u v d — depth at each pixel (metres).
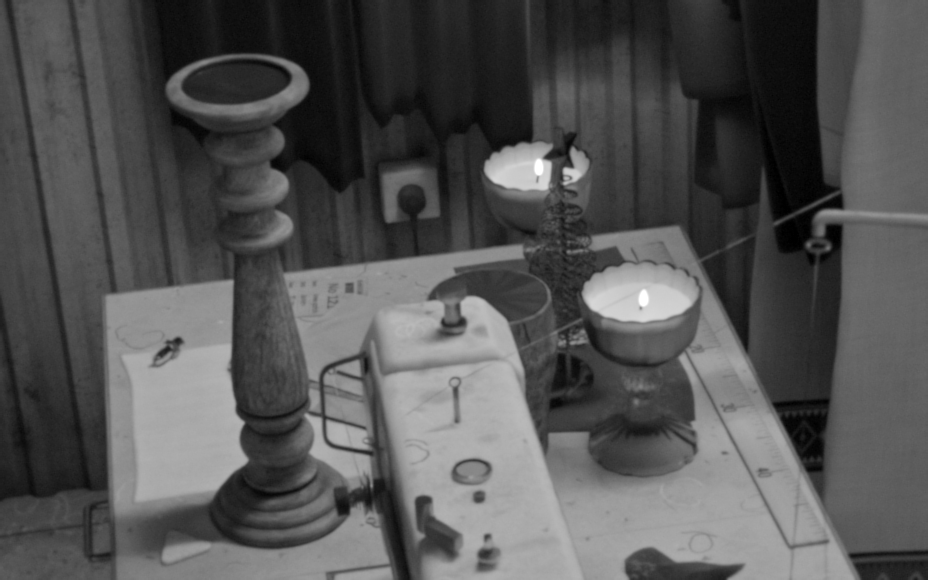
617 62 3.151
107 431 2.062
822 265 2.281
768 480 1.932
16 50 3.028
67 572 3.189
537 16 3.114
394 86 3.002
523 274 1.948
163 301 2.253
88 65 3.046
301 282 2.267
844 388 2.044
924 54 1.926
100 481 3.347
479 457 1.556
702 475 1.951
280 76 1.771
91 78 3.055
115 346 2.186
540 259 2.024
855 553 2.128
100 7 3.020
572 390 2.065
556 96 3.163
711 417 2.025
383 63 2.966
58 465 3.336
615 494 1.935
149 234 3.184
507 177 2.143
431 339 1.674
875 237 1.969
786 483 1.927
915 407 2.060
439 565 1.454
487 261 2.284
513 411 1.605
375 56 2.952
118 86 3.076
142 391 2.114
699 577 1.826
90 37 3.028
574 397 2.059
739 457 1.971
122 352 2.176
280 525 1.895
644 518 1.903
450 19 2.967
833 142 2.024
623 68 3.156
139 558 1.896
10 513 3.317
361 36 2.960
